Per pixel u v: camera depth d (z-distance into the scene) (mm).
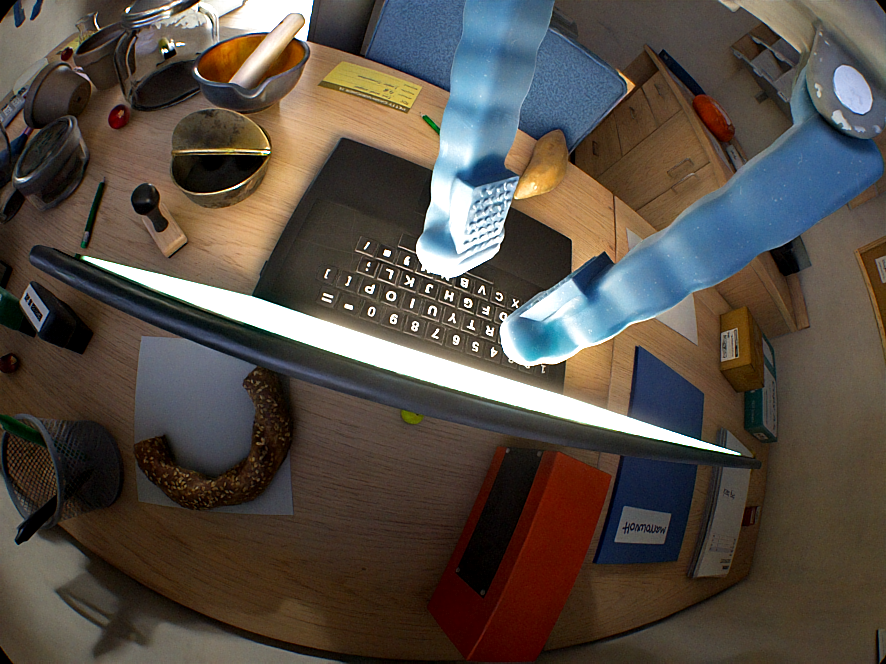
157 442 181
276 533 216
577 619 289
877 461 254
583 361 385
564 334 98
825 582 240
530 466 246
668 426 419
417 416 264
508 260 358
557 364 347
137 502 170
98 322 190
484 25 58
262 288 251
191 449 207
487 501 269
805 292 651
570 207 460
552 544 205
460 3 318
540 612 185
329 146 329
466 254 116
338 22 480
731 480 451
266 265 258
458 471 291
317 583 215
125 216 218
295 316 156
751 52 670
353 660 204
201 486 186
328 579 219
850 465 345
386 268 298
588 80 379
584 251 442
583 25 1188
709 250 53
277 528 218
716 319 597
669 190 856
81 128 190
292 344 59
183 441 205
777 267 670
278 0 1348
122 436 180
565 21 1046
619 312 79
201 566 179
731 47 719
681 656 214
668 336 482
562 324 96
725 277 53
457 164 93
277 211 288
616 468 365
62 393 156
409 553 252
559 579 199
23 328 126
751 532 518
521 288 354
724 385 547
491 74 67
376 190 318
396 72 411
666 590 354
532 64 71
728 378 550
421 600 241
